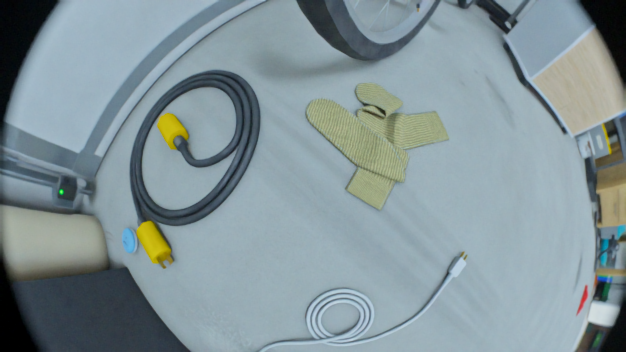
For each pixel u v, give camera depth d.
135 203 0.281
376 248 0.294
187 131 0.326
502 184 0.310
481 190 0.308
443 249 0.292
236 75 0.327
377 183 0.304
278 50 0.356
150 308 0.258
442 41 0.377
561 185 0.312
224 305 0.277
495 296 0.270
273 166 0.313
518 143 0.328
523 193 0.307
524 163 0.320
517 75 0.383
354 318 0.276
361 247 0.294
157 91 0.349
